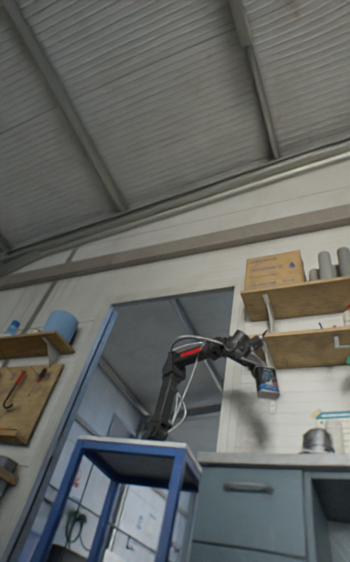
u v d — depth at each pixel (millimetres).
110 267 2966
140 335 4722
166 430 1431
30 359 2531
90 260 3113
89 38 2613
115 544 4643
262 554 897
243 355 1333
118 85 2818
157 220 3302
